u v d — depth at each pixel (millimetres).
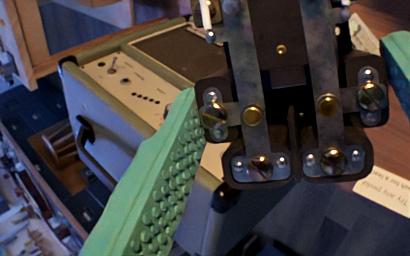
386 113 105
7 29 1249
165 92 436
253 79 110
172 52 505
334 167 105
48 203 2521
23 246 2582
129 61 487
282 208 1912
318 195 1654
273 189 417
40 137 2981
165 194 93
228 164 118
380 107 104
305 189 1704
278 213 1961
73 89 449
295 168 109
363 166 105
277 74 118
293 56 105
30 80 1361
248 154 115
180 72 464
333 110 102
